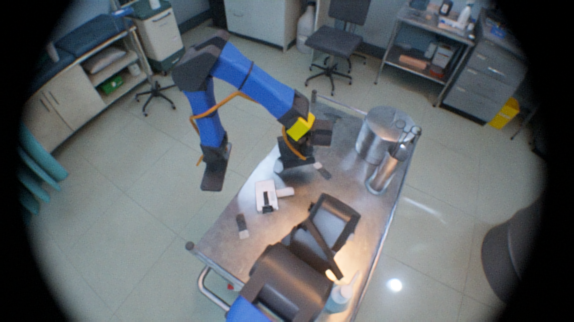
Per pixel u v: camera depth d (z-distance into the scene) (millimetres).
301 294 207
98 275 1332
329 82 2486
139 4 2138
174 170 1808
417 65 2208
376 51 2752
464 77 1911
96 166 1818
